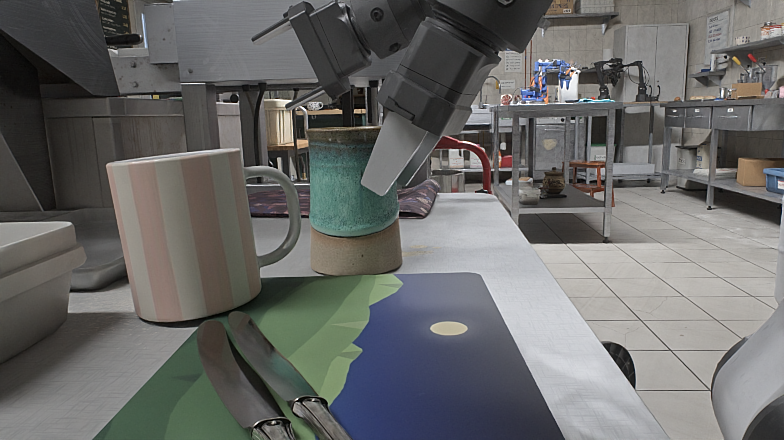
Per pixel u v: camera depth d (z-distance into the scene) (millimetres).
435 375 265
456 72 387
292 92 7287
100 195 880
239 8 938
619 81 6709
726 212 4601
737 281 2785
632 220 4378
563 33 6936
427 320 336
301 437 217
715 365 1888
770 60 4929
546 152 6583
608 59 6659
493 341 303
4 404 257
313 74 950
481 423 223
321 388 255
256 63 953
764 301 2492
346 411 235
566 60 6991
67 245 335
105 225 685
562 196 4046
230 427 225
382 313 350
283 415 223
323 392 252
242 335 298
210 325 321
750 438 428
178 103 1081
